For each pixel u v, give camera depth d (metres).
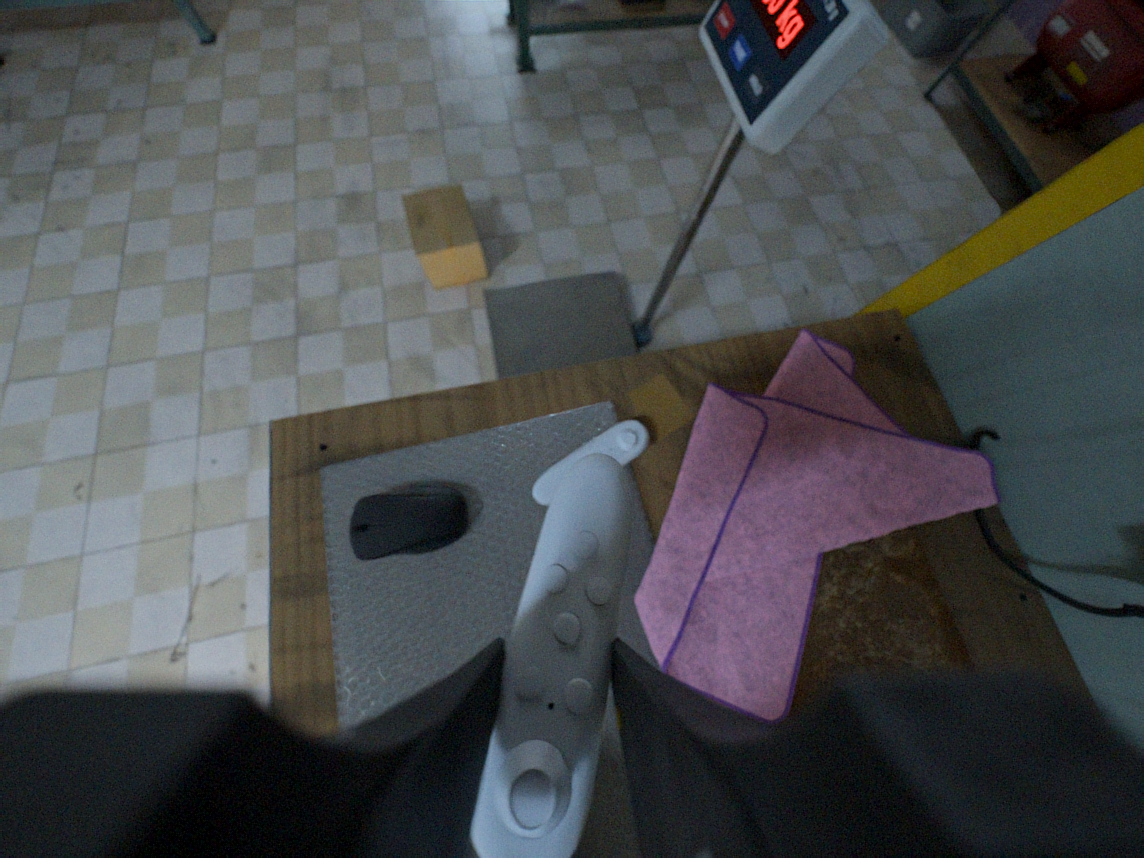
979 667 0.326
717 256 1.413
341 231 1.344
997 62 1.627
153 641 0.957
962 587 0.345
